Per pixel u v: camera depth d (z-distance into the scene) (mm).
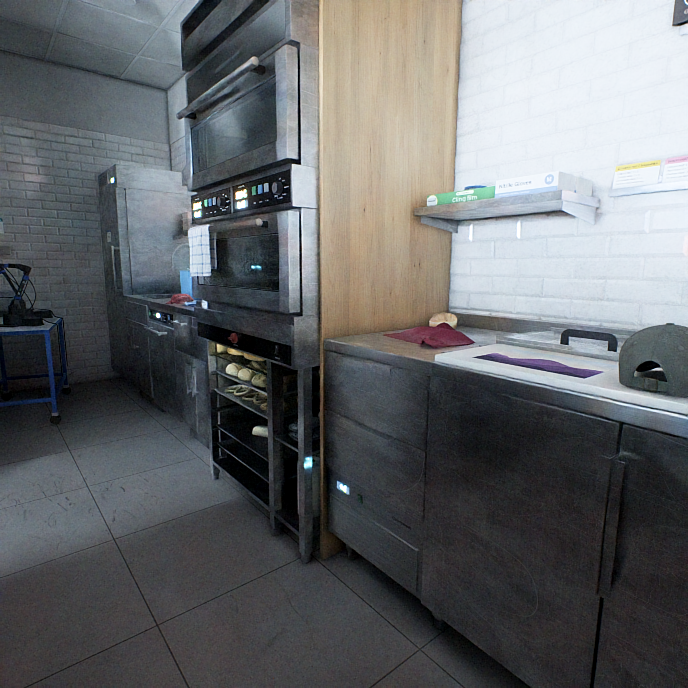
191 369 2670
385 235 1789
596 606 974
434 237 1973
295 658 1353
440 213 1769
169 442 2993
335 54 1535
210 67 1907
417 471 1353
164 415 3529
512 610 1140
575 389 970
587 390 951
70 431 3175
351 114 1609
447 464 1260
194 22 2050
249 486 2157
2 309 3761
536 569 1077
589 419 947
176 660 1343
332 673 1304
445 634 1446
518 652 1139
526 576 1100
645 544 887
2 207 3907
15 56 3835
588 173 1575
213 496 2298
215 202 1990
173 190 4059
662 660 883
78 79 4134
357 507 1621
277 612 1532
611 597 947
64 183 4164
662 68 1382
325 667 1324
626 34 1446
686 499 826
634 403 884
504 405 1102
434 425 1283
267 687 1259
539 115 1691
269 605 1563
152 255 4019
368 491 1563
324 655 1364
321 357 1676
